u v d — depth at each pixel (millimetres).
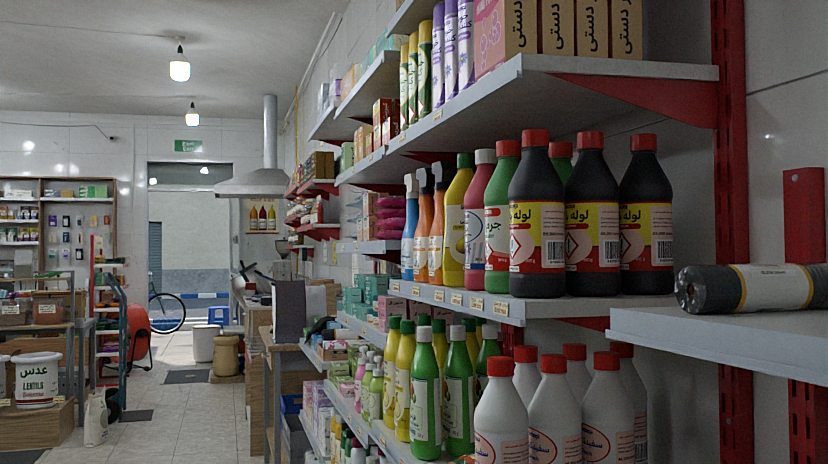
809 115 969
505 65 1078
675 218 1257
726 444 1091
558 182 1084
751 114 1075
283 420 4029
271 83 7468
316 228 4884
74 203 8868
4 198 8488
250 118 9413
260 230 9426
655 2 1315
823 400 933
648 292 1119
